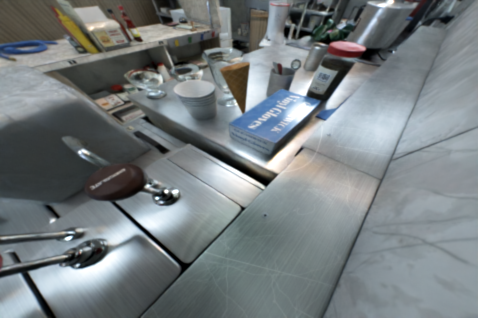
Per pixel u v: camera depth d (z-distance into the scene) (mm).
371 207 117
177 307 81
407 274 64
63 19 806
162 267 175
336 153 152
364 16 621
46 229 195
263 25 2117
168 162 265
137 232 197
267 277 90
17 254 178
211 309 81
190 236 196
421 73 279
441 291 52
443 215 70
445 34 463
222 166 291
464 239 57
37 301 156
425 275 58
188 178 247
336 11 3037
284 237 104
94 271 171
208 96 338
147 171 253
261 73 593
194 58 1709
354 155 151
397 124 184
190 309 81
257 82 547
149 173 250
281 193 124
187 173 253
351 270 88
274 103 365
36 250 181
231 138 370
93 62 1205
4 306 152
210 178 274
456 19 525
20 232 298
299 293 86
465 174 76
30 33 1925
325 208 117
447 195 75
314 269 93
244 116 330
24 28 1873
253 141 321
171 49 1549
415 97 225
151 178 234
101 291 161
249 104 461
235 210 218
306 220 111
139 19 2561
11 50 895
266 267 93
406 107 208
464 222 61
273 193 123
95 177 128
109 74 1327
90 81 1268
